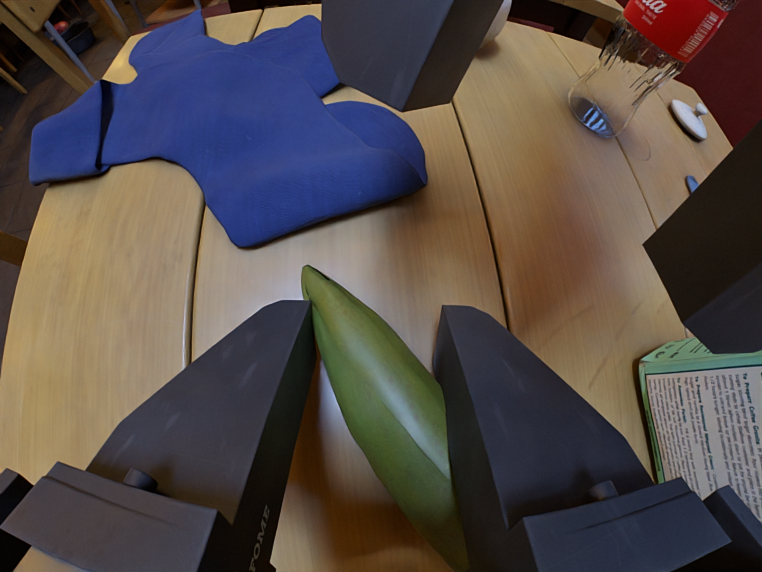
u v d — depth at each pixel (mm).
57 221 119
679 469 91
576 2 313
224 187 125
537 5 355
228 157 133
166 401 54
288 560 89
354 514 98
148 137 134
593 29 770
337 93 159
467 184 146
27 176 853
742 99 368
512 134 162
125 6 1330
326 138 140
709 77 425
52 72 1079
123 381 102
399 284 127
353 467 104
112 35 1200
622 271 142
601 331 130
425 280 129
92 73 1077
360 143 139
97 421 94
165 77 136
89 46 1158
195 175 131
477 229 139
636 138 184
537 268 136
